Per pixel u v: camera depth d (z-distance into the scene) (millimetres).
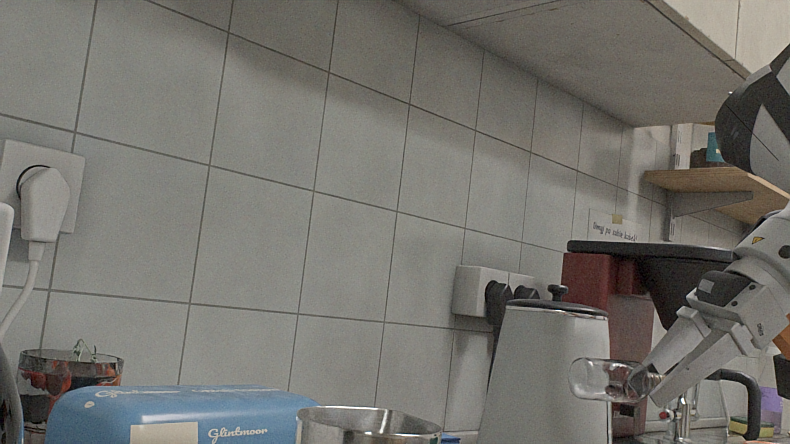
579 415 813
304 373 923
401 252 1042
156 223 783
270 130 884
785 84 725
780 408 1811
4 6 677
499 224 1200
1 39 675
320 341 941
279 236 895
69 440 530
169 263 794
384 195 1018
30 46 693
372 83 1000
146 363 777
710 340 721
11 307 626
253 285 869
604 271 1106
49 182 634
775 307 721
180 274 803
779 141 710
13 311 624
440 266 1100
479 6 1009
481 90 1164
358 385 987
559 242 1324
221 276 839
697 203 1578
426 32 1074
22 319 690
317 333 937
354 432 400
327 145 946
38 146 655
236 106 851
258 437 589
